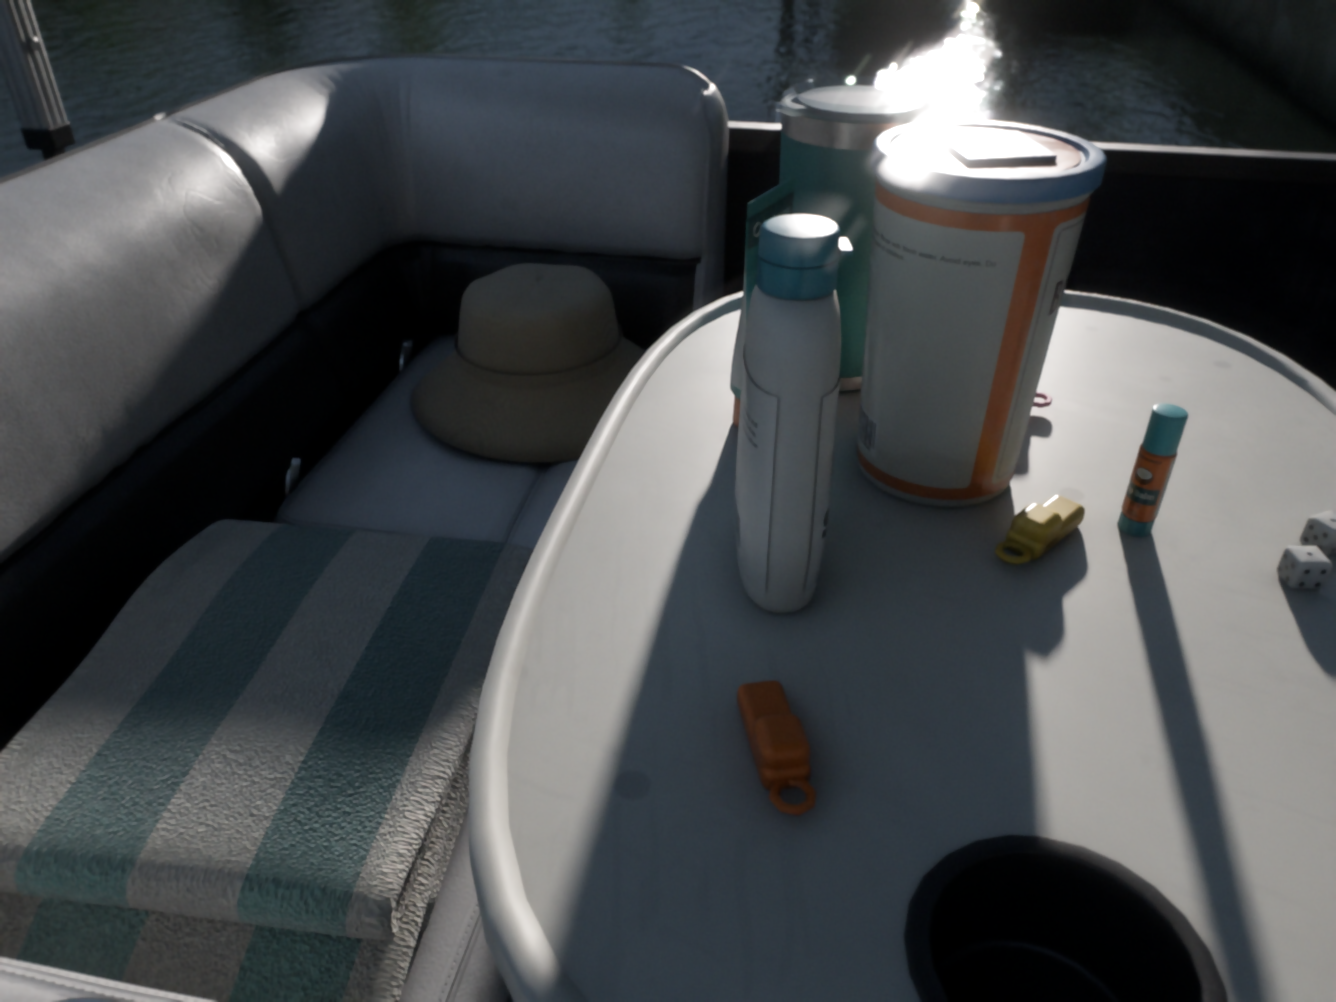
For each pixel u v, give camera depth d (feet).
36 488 2.499
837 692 1.382
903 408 1.668
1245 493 1.789
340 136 3.903
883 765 1.275
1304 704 1.361
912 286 1.550
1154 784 1.249
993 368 1.583
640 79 3.990
